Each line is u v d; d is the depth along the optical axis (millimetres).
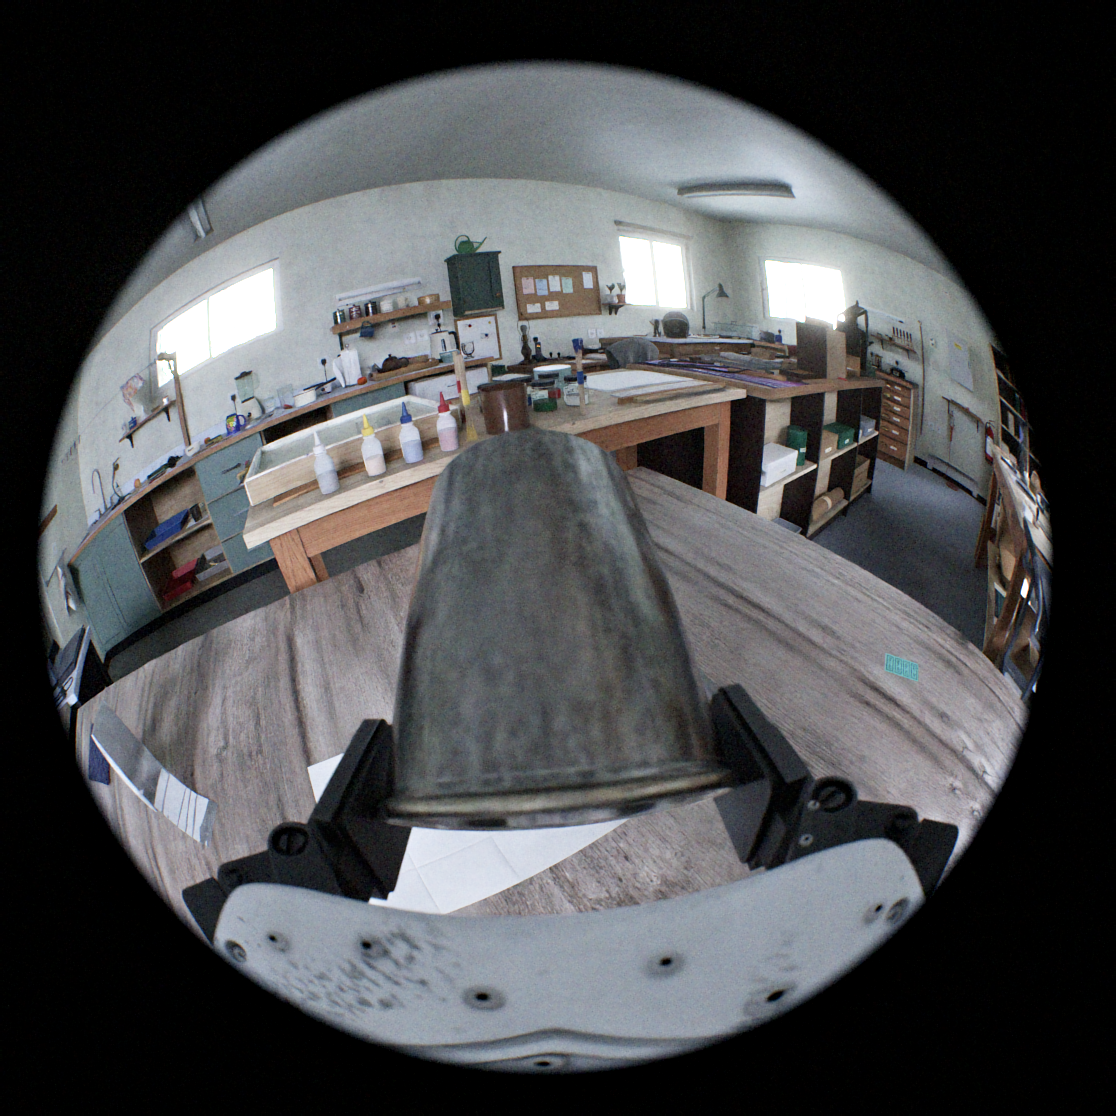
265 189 942
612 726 62
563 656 69
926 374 2369
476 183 2239
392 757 74
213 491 1837
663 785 55
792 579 558
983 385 1508
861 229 1689
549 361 3166
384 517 835
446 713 68
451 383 2387
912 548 1797
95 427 1244
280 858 51
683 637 87
